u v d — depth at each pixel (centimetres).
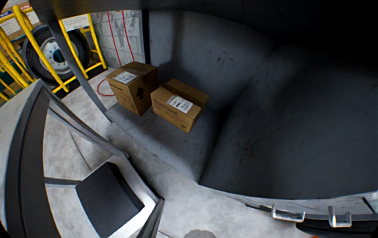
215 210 49.2
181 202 50.5
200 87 76.3
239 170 21.9
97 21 64.4
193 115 51.6
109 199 26.6
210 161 52.9
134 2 20.3
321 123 6.4
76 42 65.9
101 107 57.0
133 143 68.7
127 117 64.0
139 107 60.5
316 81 8.2
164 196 51.0
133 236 29.1
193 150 59.6
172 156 54.7
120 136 69.2
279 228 35.5
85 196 22.6
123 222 22.3
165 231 36.1
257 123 25.7
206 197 54.8
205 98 62.3
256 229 38.5
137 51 81.0
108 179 31.9
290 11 5.4
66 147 46.2
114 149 41.8
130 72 50.7
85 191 23.9
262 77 35.7
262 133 20.8
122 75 47.6
